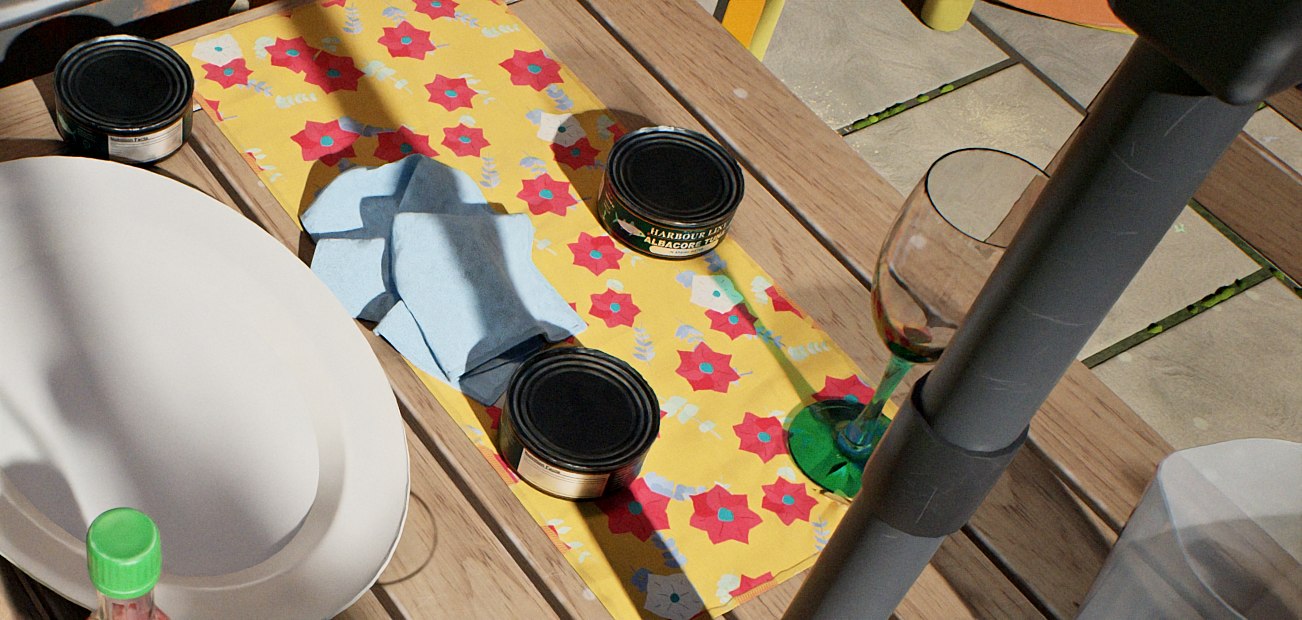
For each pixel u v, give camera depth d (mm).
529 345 920
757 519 875
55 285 911
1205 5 422
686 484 884
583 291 956
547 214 988
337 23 1066
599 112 1044
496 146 1017
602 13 1102
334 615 782
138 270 924
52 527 814
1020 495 904
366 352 877
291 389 887
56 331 893
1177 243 2111
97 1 1016
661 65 1077
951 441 574
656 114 1050
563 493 860
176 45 1038
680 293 962
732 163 982
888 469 602
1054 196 495
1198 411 1952
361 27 1066
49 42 1087
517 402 863
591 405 868
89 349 888
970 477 582
